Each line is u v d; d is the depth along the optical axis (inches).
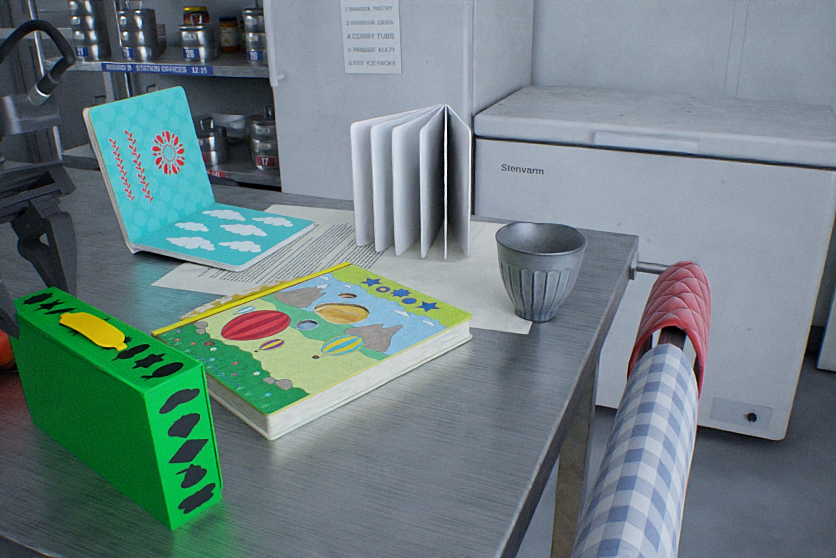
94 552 17.54
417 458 20.79
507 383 24.33
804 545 64.95
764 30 84.62
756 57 86.07
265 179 98.75
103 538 17.98
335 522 18.47
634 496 19.18
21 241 22.54
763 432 76.84
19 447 21.42
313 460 20.78
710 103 80.77
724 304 73.37
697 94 90.33
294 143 85.39
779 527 67.18
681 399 24.27
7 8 141.73
